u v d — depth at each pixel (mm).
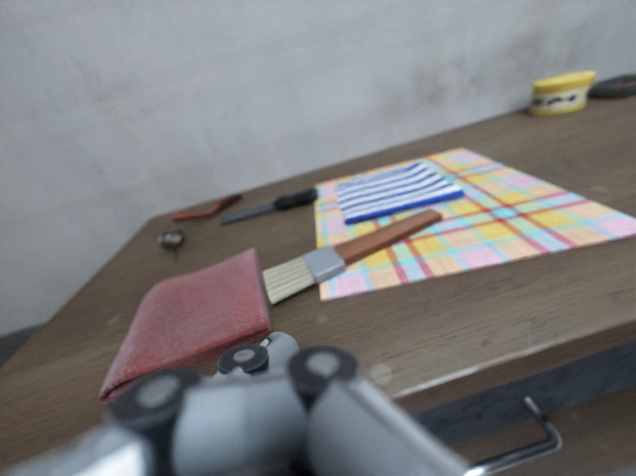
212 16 431
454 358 163
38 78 431
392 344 181
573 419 545
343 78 514
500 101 601
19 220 537
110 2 401
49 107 452
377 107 555
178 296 270
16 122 455
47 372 240
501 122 556
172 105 484
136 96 467
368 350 181
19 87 432
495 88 583
